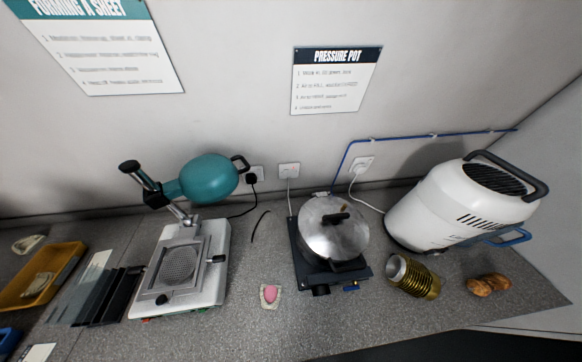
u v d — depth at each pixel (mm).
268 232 632
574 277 505
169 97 366
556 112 508
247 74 351
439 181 417
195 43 301
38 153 427
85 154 448
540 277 527
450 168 412
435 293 425
